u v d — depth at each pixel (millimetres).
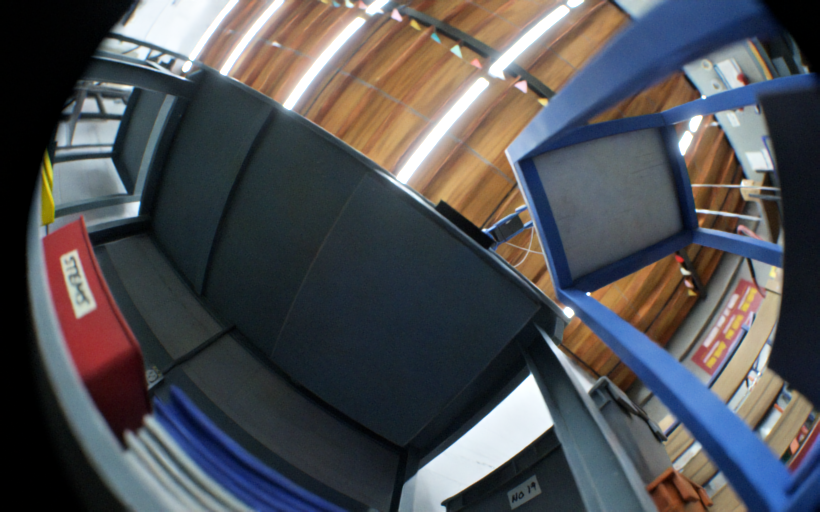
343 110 3705
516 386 631
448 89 3616
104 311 96
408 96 3506
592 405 343
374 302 492
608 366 5170
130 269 421
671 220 506
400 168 4061
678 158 425
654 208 500
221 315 687
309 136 535
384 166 4047
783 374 85
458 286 481
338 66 3396
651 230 517
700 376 3597
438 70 3493
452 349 519
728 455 100
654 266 4206
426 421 579
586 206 510
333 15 2930
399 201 436
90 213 269
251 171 555
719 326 3657
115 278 335
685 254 4040
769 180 1066
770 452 64
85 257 82
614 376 4987
